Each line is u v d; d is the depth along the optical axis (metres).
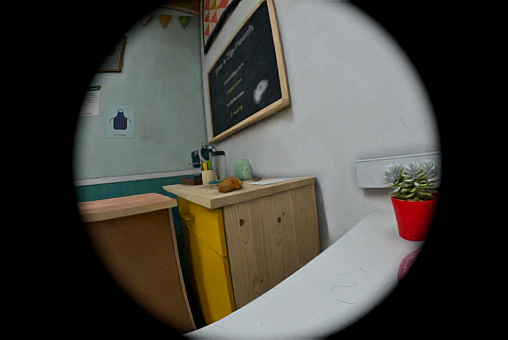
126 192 1.339
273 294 0.223
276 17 0.845
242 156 1.266
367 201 0.577
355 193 0.613
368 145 0.563
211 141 1.576
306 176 0.797
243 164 1.018
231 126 1.345
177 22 1.717
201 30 1.860
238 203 0.498
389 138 0.504
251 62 1.062
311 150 0.764
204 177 0.824
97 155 1.224
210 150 1.127
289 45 0.809
